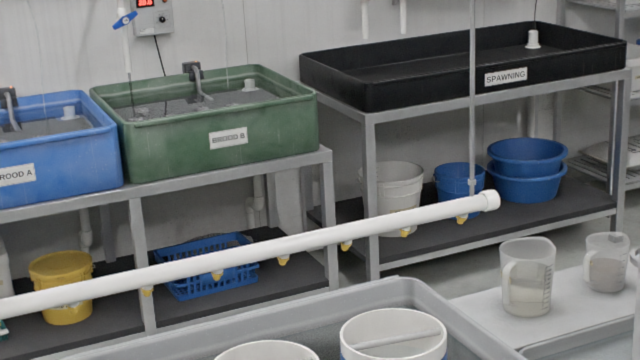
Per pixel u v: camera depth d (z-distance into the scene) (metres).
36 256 3.954
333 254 3.661
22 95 3.743
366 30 3.933
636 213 4.639
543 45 4.546
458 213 1.539
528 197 4.267
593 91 4.599
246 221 4.312
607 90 4.603
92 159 3.182
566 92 4.857
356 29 4.262
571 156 4.993
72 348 3.329
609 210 4.251
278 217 4.374
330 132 4.359
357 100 3.648
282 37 4.126
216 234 3.994
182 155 3.310
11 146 3.043
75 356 1.804
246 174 3.410
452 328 1.924
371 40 4.309
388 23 4.320
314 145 3.514
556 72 3.914
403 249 3.879
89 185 3.203
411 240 3.962
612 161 4.512
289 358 1.785
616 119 4.157
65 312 3.426
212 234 4.003
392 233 3.995
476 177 4.077
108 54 3.836
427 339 1.867
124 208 4.053
